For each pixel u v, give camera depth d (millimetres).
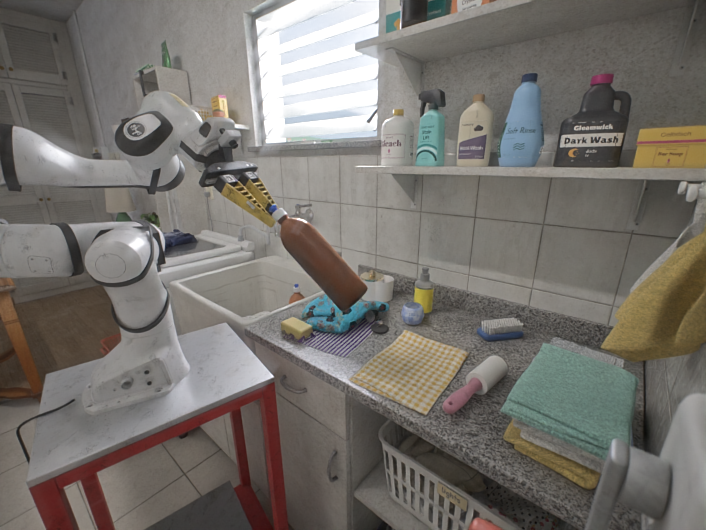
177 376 803
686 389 455
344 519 955
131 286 670
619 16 721
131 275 642
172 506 1359
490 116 864
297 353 886
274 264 1681
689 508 135
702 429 156
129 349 741
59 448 620
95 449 618
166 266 1474
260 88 1657
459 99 1009
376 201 1297
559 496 506
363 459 938
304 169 1518
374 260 1377
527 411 543
